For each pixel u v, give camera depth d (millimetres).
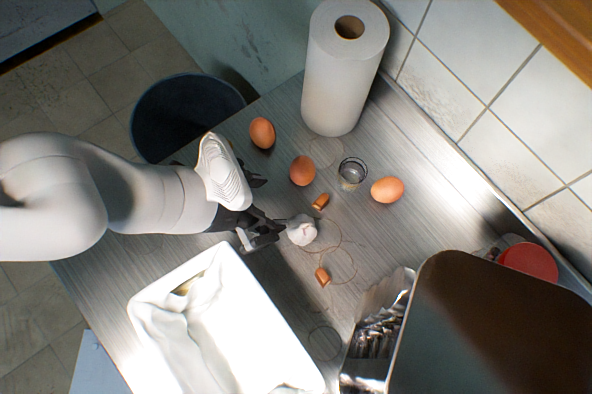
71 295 734
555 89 552
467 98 687
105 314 728
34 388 1466
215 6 1322
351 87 695
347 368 702
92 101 1802
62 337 1519
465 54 637
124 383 1471
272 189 809
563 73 531
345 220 798
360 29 668
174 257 762
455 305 444
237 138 838
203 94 1499
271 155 830
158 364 573
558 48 267
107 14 1936
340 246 783
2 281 1566
